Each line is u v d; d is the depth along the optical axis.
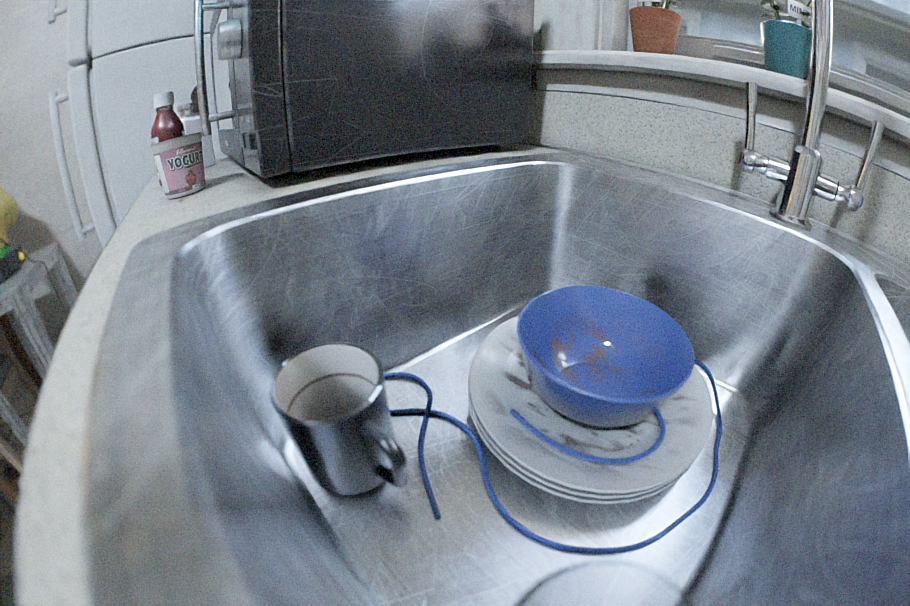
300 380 0.247
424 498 0.240
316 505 0.224
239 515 0.070
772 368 0.280
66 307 0.858
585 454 0.241
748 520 0.159
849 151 0.234
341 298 0.295
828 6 0.148
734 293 0.309
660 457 0.232
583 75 0.469
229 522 0.060
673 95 0.387
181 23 0.435
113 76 0.383
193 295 0.176
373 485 0.238
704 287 0.334
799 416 0.180
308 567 0.098
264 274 0.240
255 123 0.256
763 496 0.162
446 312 0.393
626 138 0.460
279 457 0.230
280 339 0.265
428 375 0.361
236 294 0.225
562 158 0.451
